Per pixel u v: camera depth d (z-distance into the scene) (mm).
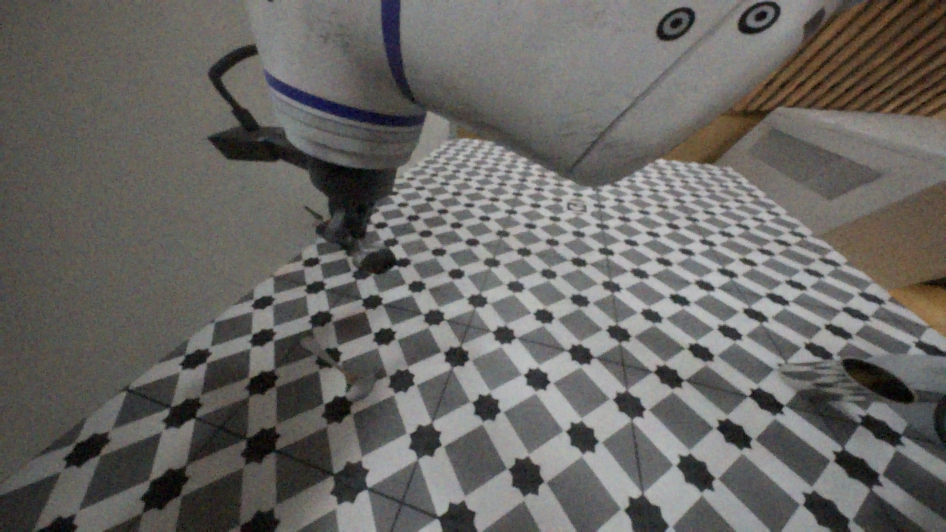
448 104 108
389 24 87
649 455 295
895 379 304
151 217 310
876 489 277
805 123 1102
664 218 698
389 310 444
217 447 292
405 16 82
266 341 394
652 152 83
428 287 487
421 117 163
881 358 379
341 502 260
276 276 500
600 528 250
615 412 329
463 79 91
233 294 440
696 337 416
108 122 257
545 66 76
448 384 351
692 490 273
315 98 126
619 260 559
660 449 300
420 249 574
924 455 301
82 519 247
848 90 1183
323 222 275
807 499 269
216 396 333
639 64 67
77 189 252
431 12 78
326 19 97
